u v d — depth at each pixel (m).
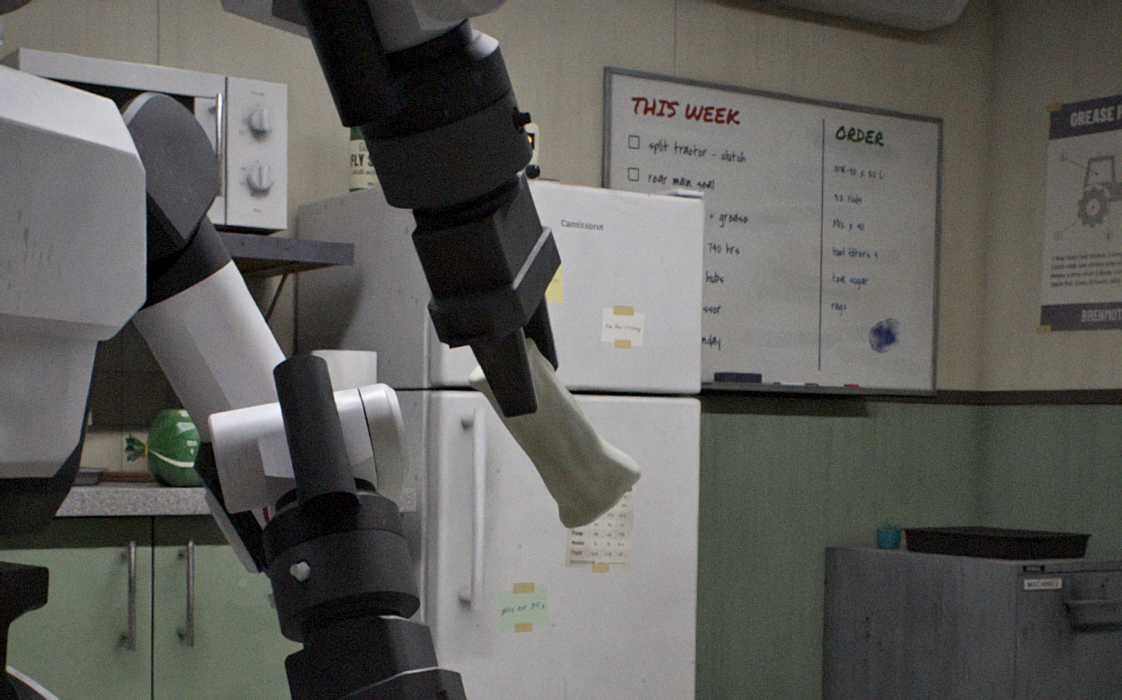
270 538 1.063
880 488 4.289
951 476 4.420
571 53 3.731
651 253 3.106
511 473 2.970
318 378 1.056
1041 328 4.291
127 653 2.669
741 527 4.055
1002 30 4.388
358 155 3.286
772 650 4.126
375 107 0.896
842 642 4.151
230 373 1.315
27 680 1.171
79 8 3.151
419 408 2.958
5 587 1.110
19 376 1.059
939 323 4.369
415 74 0.910
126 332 3.222
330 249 3.014
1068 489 4.229
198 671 2.733
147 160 1.238
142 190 1.143
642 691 3.146
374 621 1.031
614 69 3.775
